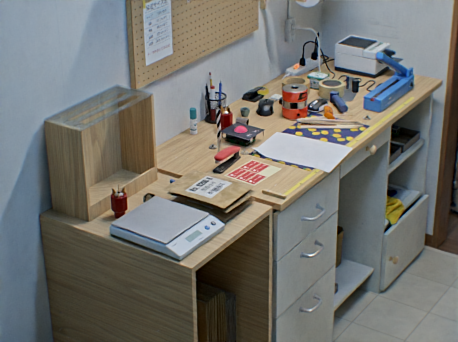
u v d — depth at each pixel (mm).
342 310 3947
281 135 3500
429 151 4218
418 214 4173
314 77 3890
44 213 3001
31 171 2928
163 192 3118
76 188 2922
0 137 2785
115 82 3165
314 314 3490
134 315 2917
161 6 3231
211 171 3251
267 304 3165
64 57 2932
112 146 3187
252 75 3885
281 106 3756
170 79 3419
